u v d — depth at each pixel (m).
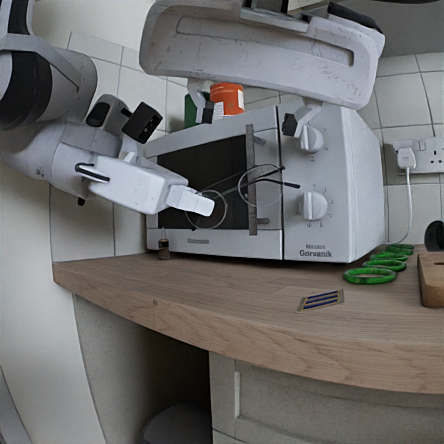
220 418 0.298
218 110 0.592
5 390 0.388
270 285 0.343
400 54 0.605
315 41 0.195
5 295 0.437
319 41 0.194
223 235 0.516
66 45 0.518
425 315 0.181
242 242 0.491
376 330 0.174
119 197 0.250
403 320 0.182
